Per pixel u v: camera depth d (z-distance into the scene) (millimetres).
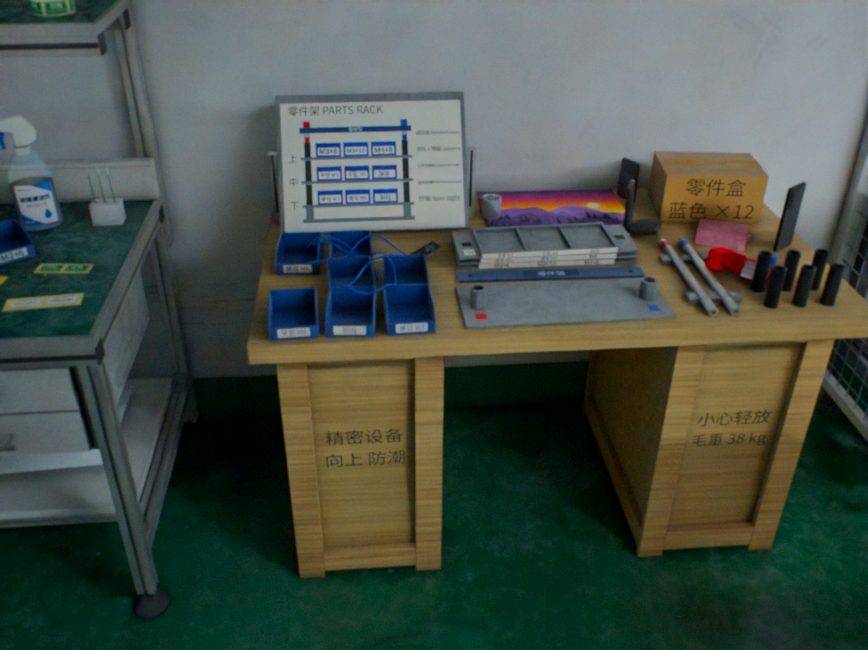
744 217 2036
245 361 2444
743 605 1956
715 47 2074
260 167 2140
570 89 2100
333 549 1993
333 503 1927
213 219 2204
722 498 2022
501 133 2145
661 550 2074
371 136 1967
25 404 1621
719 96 2141
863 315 1676
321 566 2005
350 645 1860
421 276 1802
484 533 2146
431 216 1976
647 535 2042
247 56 1993
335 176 1960
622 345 1640
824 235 2382
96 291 1688
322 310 1686
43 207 1904
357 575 2028
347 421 1806
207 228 2216
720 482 1993
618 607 1950
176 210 2182
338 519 1954
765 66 2110
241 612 1935
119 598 1968
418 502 1922
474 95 2088
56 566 2049
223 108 2053
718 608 1949
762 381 1842
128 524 1804
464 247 1858
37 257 1813
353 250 1851
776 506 2026
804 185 1858
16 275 1744
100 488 1966
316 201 1957
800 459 2391
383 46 2007
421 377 1739
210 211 2191
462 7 1975
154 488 2015
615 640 1873
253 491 2274
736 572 2040
